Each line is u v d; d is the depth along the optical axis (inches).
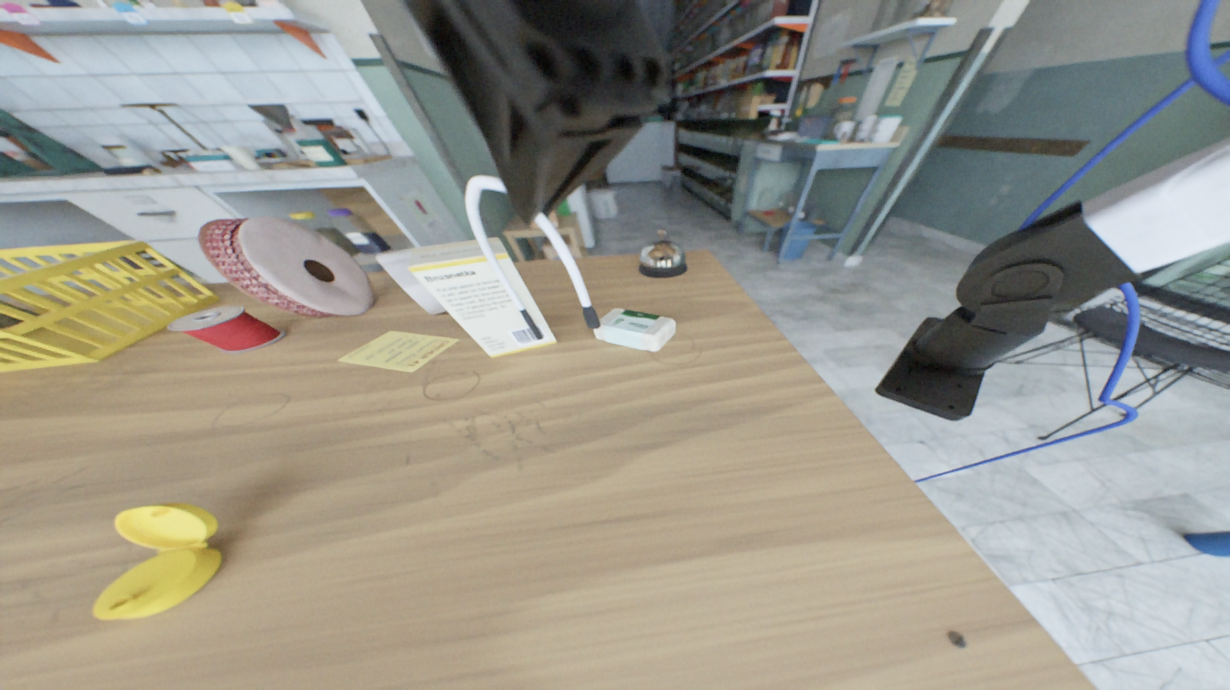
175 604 6.12
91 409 10.63
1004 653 5.30
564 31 3.21
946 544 6.65
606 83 3.86
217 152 49.72
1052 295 7.19
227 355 13.00
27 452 9.24
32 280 11.55
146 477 8.46
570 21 3.27
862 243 83.23
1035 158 77.62
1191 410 44.62
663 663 5.31
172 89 43.47
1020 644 5.38
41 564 6.80
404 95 47.10
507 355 12.48
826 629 5.60
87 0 36.69
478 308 10.24
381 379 11.49
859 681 5.08
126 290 13.92
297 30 39.02
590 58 3.57
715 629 5.64
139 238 44.10
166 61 41.24
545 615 5.87
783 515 7.21
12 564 6.82
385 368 12.01
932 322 12.90
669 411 9.87
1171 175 5.54
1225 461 38.21
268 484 8.20
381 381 11.40
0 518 7.65
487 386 11.03
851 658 5.30
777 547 6.69
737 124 139.15
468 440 9.17
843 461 8.29
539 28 3.01
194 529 6.73
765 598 5.99
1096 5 64.40
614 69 3.97
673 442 8.92
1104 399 9.11
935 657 5.28
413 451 8.91
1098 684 23.80
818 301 73.41
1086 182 70.11
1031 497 35.31
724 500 7.53
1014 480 36.97
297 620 5.91
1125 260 6.32
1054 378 50.61
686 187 190.41
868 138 66.61
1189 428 42.18
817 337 61.63
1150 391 47.78
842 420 9.39
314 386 11.28
